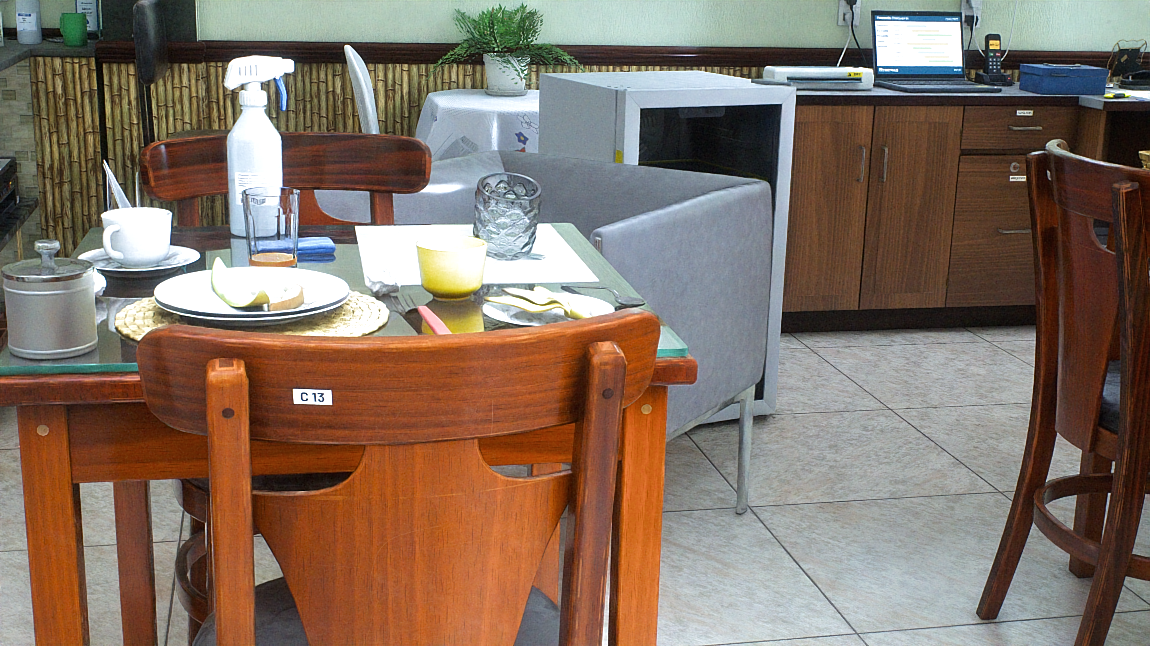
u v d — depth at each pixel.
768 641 2.520
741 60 4.706
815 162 4.357
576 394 1.191
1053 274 2.448
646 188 2.966
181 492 1.988
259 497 1.164
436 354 1.111
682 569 2.801
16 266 1.349
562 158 3.133
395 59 4.472
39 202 4.309
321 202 2.702
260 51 4.371
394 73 4.491
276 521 1.170
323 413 1.121
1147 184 2.103
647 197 2.950
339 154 2.264
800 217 4.393
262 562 2.780
